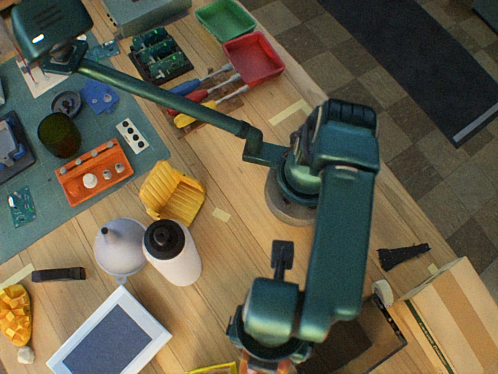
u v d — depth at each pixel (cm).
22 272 74.7
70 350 66.8
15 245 76.4
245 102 90.3
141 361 66.9
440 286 68.8
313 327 29.9
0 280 73.9
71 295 73.9
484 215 180.4
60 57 52.8
